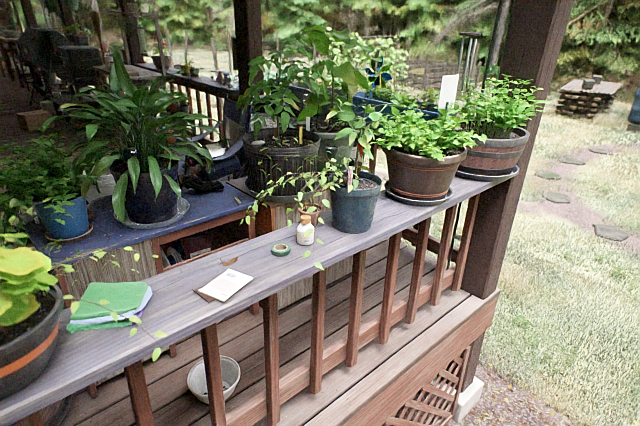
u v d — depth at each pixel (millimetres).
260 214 1979
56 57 5945
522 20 1825
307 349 1999
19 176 1426
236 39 3417
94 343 892
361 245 1319
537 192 6228
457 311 2272
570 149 8366
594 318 3635
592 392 2904
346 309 2259
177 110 4110
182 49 25096
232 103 3190
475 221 2260
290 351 1971
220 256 1213
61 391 802
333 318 2190
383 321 1896
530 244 4751
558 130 9650
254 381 1811
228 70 17321
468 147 1780
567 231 5089
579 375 3081
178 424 1620
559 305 3784
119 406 1688
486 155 1760
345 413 1678
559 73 16804
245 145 1868
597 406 2820
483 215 2215
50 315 760
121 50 5339
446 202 1616
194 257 1827
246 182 2034
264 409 1539
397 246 1720
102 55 5896
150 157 1562
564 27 1827
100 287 1022
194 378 1738
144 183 1584
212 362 1221
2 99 6780
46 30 5788
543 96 1938
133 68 4768
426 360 2054
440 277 2119
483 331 2523
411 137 1466
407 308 2052
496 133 1862
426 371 2105
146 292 1021
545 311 3677
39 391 782
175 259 2014
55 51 5877
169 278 1108
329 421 1644
